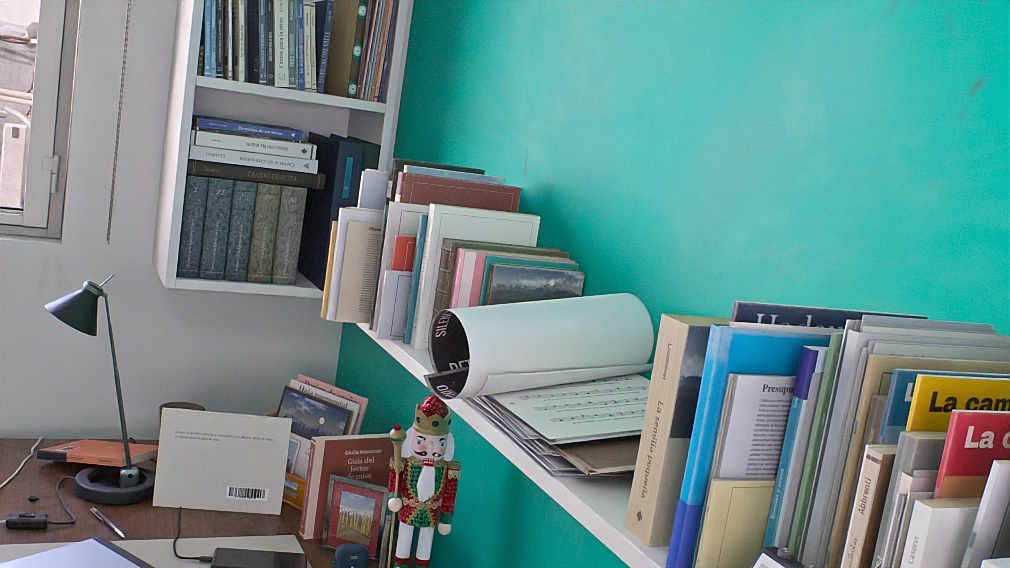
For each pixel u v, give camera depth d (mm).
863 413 740
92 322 1879
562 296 1425
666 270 1260
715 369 784
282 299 2449
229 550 1769
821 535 764
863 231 967
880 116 958
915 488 632
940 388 661
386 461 1950
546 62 1603
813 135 1039
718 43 1197
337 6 2270
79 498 1920
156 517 1889
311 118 2386
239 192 2099
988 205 843
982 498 589
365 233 1530
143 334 2339
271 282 2165
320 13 2149
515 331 1106
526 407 1097
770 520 808
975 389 673
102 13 2173
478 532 1706
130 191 2266
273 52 2075
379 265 1502
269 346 2460
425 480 1595
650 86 1324
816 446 779
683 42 1263
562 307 1166
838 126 1007
